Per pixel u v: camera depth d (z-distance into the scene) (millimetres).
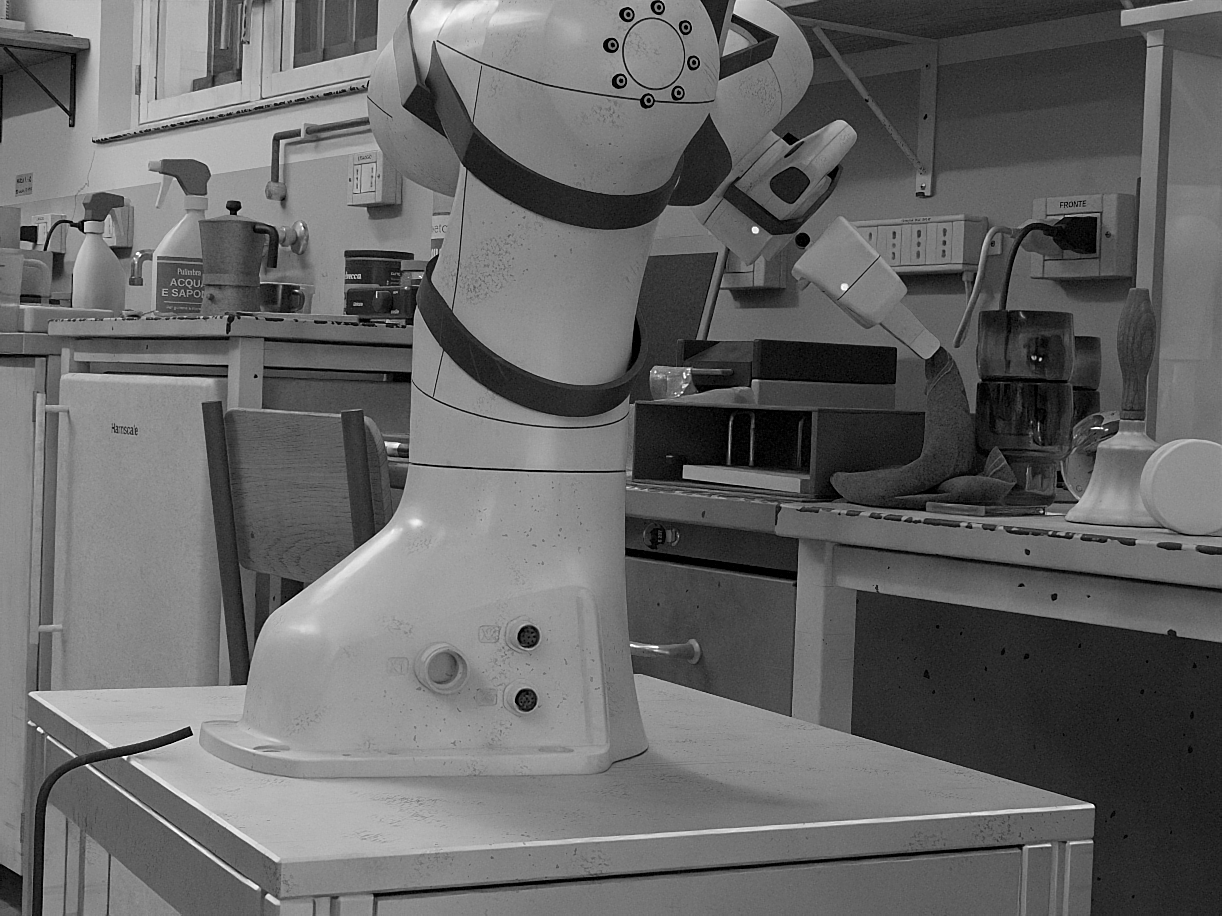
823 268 1535
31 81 4755
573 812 918
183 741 1060
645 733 1139
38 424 2909
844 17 2254
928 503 1509
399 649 1006
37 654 3077
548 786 976
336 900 819
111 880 2787
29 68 4767
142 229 4226
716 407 1888
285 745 1003
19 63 4468
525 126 989
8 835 3120
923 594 1476
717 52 1006
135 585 2733
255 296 2884
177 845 936
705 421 1881
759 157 1595
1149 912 1900
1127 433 1447
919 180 2389
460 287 1037
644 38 967
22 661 3080
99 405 2841
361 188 3403
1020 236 2081
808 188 1559
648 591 1836
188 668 2594
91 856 1187
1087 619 1353
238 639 2367
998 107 2296
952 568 1453
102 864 1190
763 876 906
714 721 1190
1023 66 2267
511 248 1020
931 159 2373
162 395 2669
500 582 1025
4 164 4895
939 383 1611
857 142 2483
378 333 2632
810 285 2549
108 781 1049
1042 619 1806
